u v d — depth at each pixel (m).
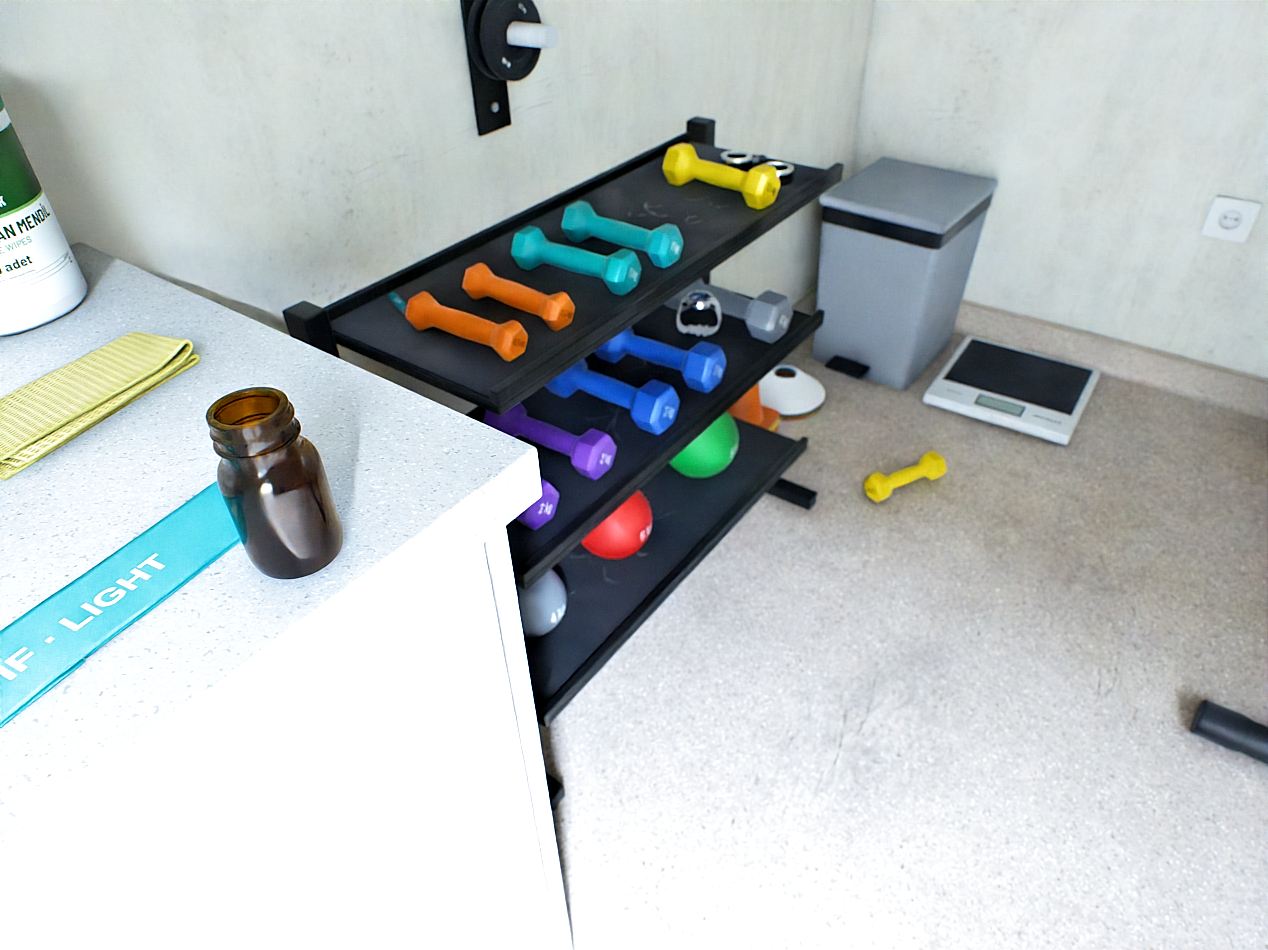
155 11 0.762
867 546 1.594
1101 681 1.346
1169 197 1.786
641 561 1.348
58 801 0.343
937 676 1.360
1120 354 2.005
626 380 1.279
